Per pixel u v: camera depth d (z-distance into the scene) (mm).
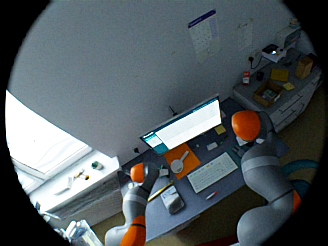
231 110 1337
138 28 706
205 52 972
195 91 1182
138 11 654
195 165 1159
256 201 1403
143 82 924
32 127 996
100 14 596
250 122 549
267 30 1071
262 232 318
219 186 1008
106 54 723
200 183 1057
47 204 1229
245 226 360
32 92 664
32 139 1055
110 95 884
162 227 975
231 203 1487
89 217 1565
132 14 652
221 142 1186
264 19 984
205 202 979
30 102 688
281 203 353
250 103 1234
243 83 1302
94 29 625
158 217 1027
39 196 1333
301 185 908
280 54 1070
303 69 1036
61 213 1443
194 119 888
